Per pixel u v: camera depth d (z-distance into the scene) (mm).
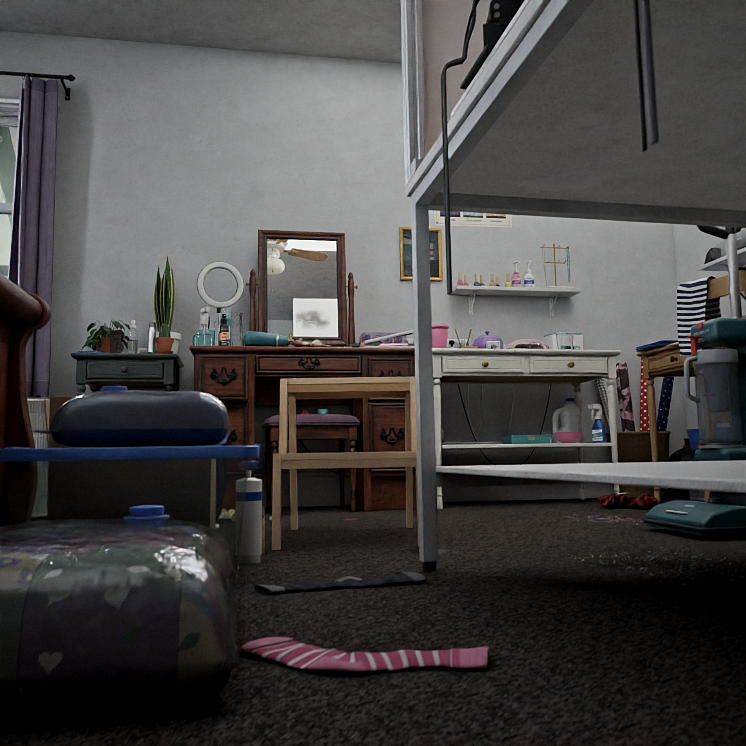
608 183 1628
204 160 3782
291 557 1804
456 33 1771
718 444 2157
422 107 1685
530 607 1176
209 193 3766
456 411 3862
